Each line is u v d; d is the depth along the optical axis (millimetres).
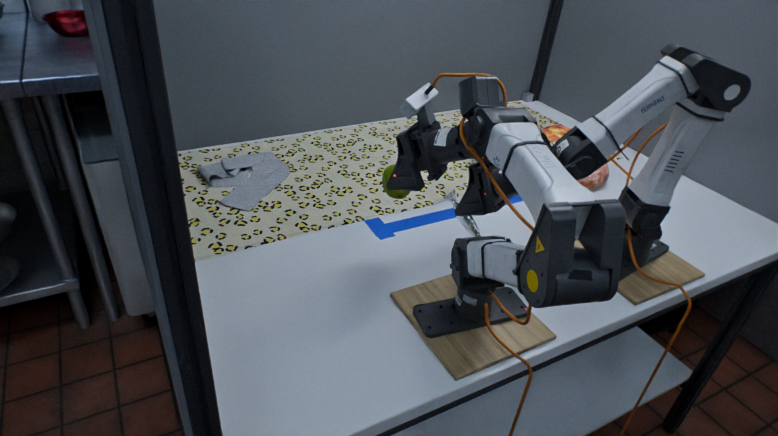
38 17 1725
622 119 875
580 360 1535
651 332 1856
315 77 1436
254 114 1409
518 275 656
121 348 1749
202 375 523
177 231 425
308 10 1330
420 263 1037
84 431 1492
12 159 2067
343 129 1543
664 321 1916
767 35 1193
